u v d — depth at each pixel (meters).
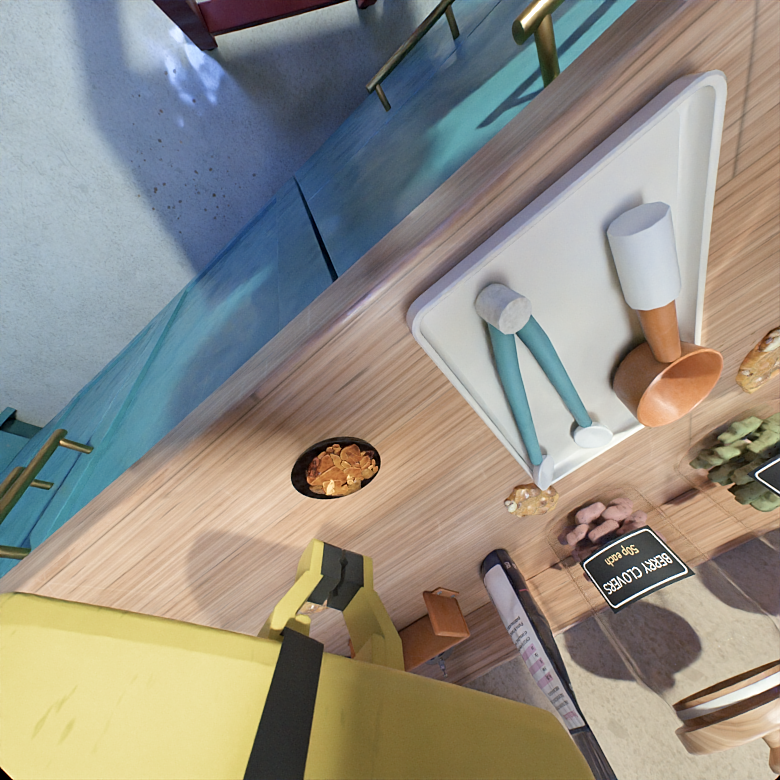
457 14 0.568
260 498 0.211
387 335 0.164
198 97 0.728
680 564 0.303
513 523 0.363
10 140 0.696
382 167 0.341
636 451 0.340
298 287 0.289
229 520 0.216
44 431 0.890
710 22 0.124
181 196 0.818
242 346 0.318
